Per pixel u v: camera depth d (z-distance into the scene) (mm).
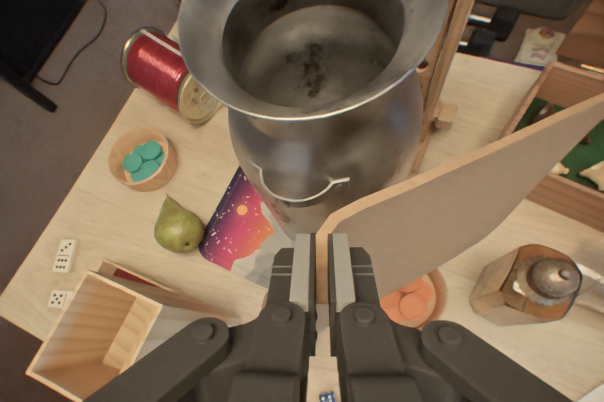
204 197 530
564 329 411
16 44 1571
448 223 238
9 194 1530
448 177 159
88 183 570
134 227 535
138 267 516
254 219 505
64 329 301
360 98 193
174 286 499
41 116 1619
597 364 398
